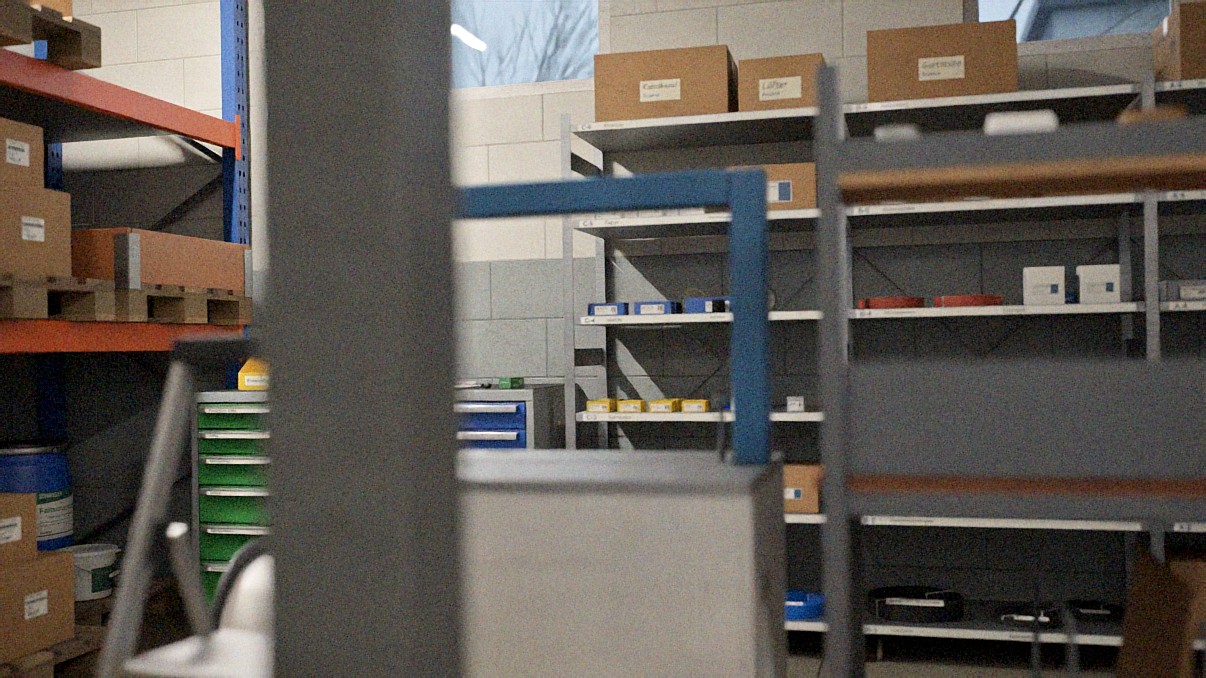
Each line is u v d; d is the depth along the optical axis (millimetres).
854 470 2013
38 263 3769
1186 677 1959
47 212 3815
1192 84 3646
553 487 2223
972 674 3775
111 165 5312
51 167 5280
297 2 951
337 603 941
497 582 2253
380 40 931
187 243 4465
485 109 4822
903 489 2015
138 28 5275
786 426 4486
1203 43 3671
